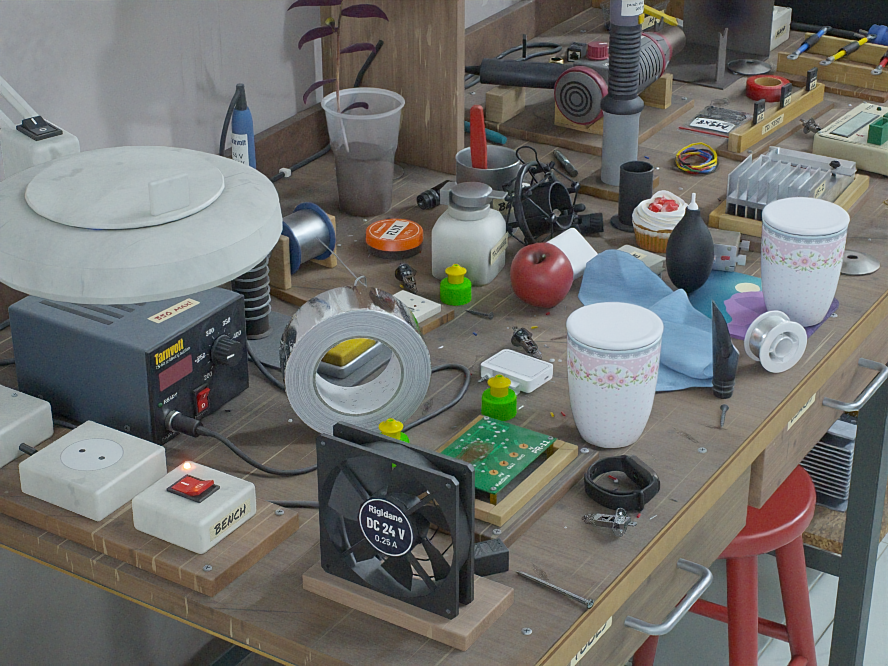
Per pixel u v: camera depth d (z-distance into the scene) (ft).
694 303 6.132
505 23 8.422
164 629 7.429
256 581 4.727
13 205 3.474
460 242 6.217
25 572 6.582
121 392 5.259
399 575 4.608
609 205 6.907
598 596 4.666
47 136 3.726
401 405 5.331
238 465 5.238
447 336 5.951
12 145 3.752
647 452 5.299
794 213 5.888
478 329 5.995
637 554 4.834
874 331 6.683
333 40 7.236
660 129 7.600
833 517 7.973
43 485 4.936
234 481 4.865
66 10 6.041
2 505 4.999
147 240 3.331
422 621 4.499
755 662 7.093
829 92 8.008
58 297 3.327
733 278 6.305
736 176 6.620
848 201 6.735
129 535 4.820
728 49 8.508
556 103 7.409
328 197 6.980
